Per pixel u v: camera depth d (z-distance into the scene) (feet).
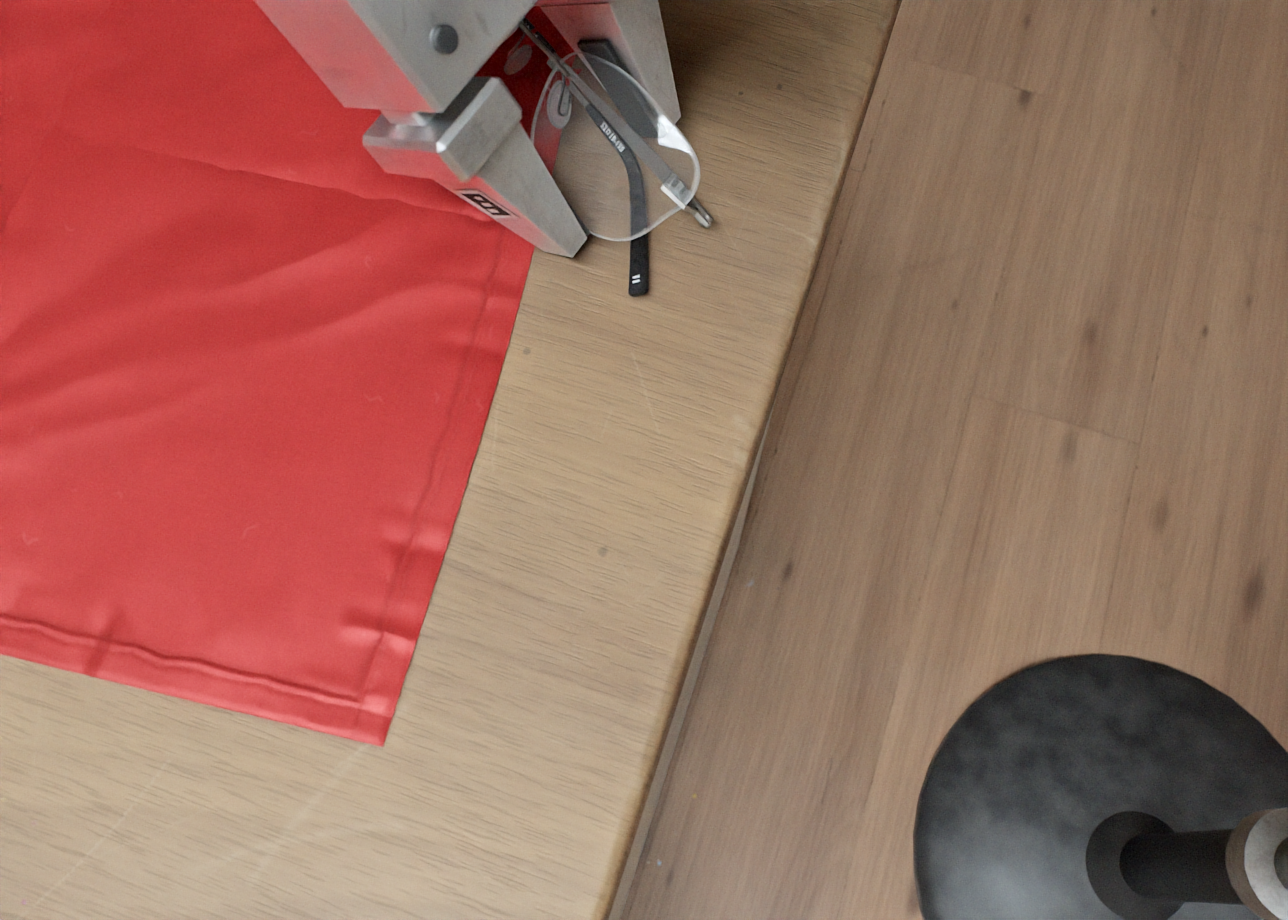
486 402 0.964
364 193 1.033
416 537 0.924
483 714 0.879
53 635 0.898
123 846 0.848
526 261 1.009
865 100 1.079
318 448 0.951
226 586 0.911
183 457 0.948
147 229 1.021
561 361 0.979
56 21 1.099
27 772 0.866
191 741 0.873
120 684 0.888
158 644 0.896
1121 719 3.659
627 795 0.859
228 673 0.888
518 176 0.897
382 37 0.759
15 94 1.070
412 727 0.876
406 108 0.825
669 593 0.911
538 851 0.846
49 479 0.942
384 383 0.970
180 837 0.850
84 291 1.001
